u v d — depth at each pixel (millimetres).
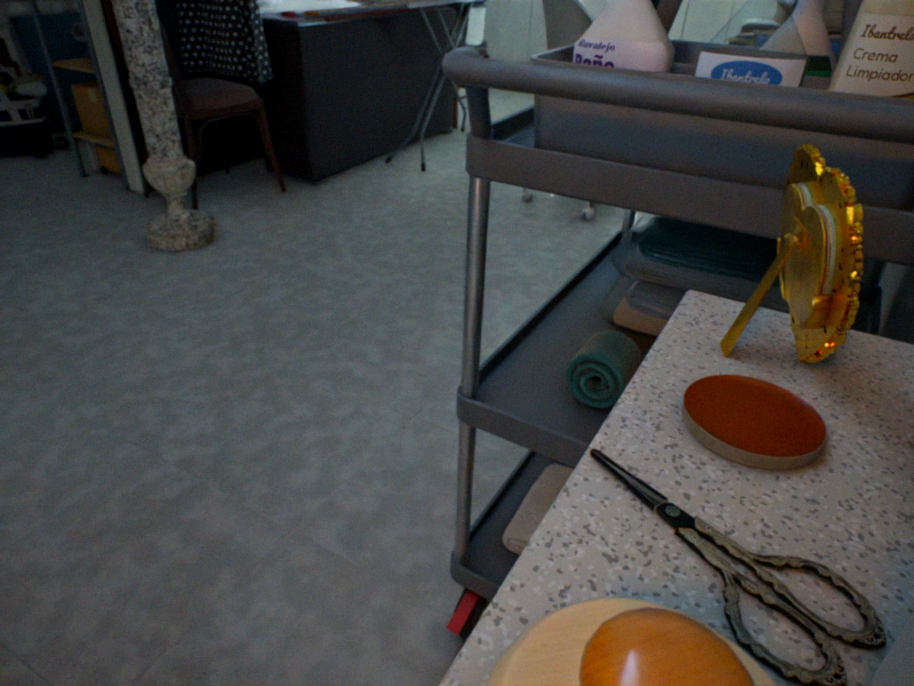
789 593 243
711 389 348
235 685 1084
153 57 2262
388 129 3653
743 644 226
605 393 906
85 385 1782
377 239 2701
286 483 1483
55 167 3381
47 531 1350
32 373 1823
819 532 274
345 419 1686
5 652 1125
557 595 243
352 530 1371
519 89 563
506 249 2649
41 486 1457
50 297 2199
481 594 1090
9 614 1187
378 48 3374
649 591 246
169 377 1824
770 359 388
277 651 1137
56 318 2082
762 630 234
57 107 3901
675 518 273
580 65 622
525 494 1271
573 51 737
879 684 191
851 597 244
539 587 246
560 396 956
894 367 384
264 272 2407
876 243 561
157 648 1136
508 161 705
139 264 2434
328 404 1738
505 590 245
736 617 233
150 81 2290
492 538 1175
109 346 1951
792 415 331
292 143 3194
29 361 1873
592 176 664
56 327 2035
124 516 1388
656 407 344
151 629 1167
